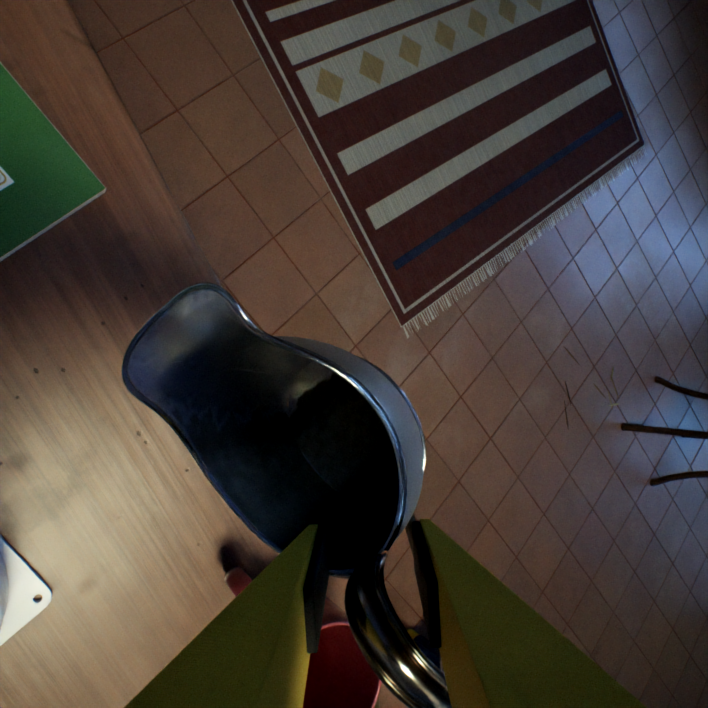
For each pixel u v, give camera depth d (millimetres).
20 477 340
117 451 368
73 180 354
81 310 361
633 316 2283
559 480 2017
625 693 55
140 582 373
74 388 357
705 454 2522
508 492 1885
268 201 1475
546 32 2068
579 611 2045
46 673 343
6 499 336
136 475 374
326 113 1573
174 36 1365
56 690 345
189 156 1372
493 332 1877
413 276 1709
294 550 109
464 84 1848
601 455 2144
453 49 1828
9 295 340
